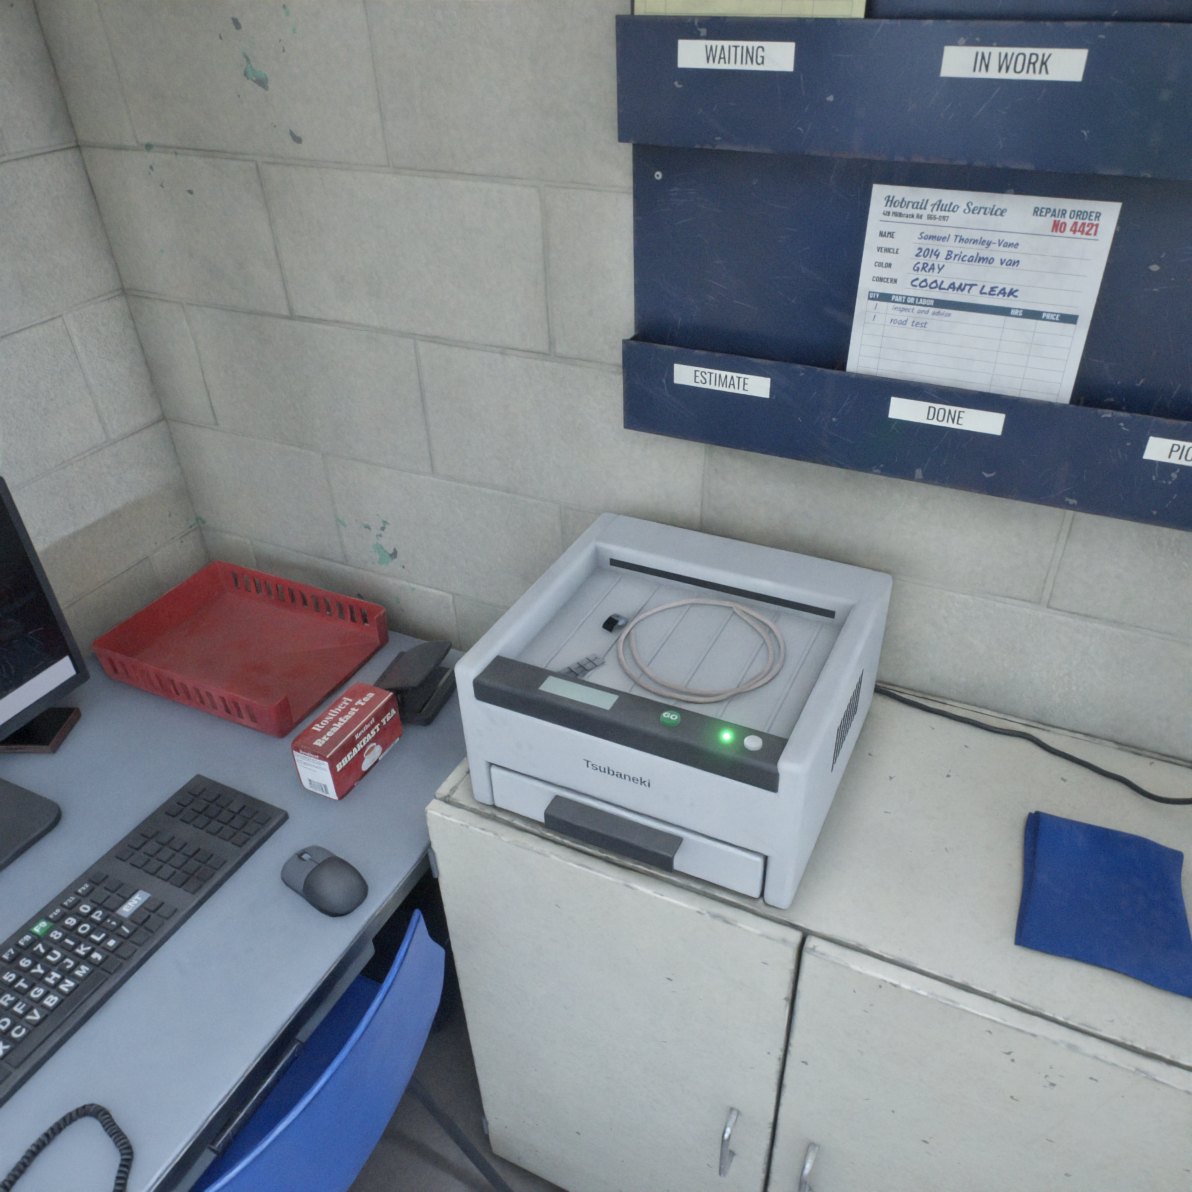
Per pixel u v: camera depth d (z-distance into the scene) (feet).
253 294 4.388
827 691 2.978
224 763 4.264
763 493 3.800
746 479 3.799
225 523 5.395
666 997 3.481
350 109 3.673
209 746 4.355
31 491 4.557
